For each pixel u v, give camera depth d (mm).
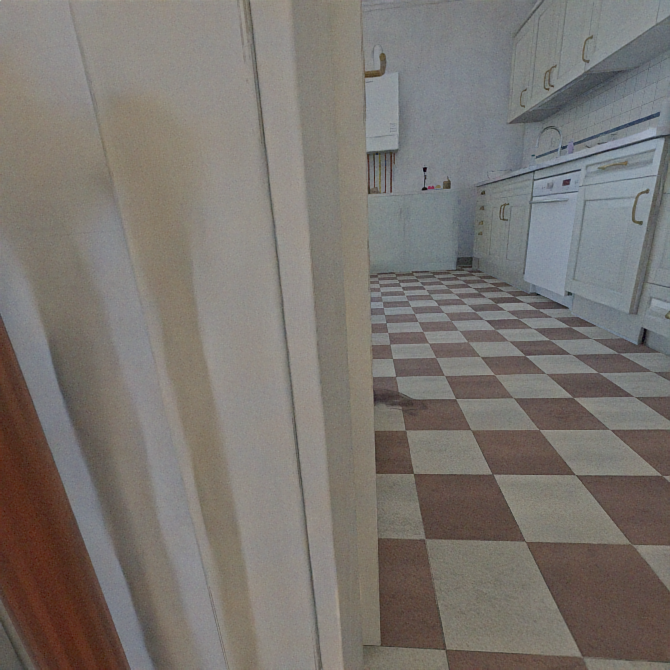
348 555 297
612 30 2039
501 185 3123
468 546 719
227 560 215
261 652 239
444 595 630
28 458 92
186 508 227
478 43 3727
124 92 139
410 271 4229
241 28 129
